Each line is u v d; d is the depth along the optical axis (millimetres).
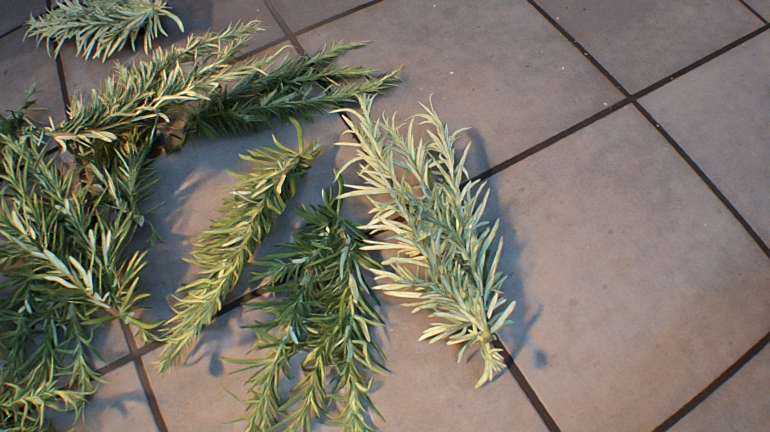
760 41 469
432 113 434
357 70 460
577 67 454
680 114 426
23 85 478
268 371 323
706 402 314
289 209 396
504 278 349
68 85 472
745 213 379
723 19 484
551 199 392
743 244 366
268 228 330
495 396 325
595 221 381
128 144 410
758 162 401
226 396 331
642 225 378
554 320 347
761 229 371
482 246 376
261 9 505
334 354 338
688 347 332
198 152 425
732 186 391
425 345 343
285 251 379
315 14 498
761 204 382
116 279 338
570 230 379
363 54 469
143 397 330
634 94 438
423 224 334
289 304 330
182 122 441
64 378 336
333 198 382
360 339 340
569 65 455
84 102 460
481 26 481
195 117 405
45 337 337
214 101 419
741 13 489
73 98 451
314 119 435
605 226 379
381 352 342
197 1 518
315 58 457
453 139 386
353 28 486
